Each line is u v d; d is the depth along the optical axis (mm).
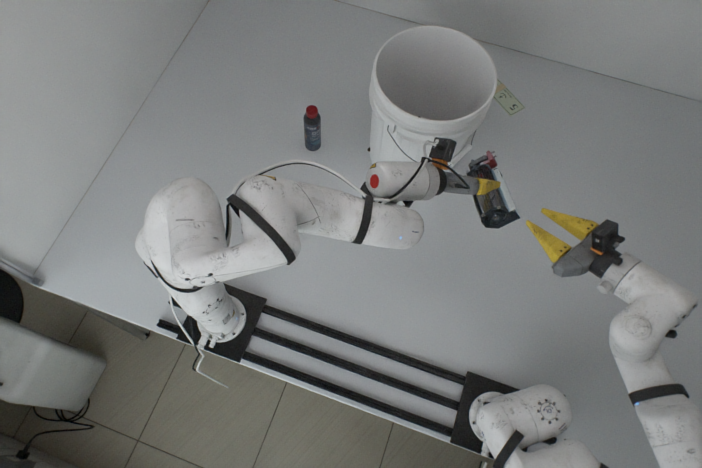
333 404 1952
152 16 1465
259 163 1485
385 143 1309
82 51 1239
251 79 1611
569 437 1197
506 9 1559
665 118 1583
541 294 1340
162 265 809
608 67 1618
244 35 1685
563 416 898
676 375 1262
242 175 1468
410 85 1431
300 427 1916
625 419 1217
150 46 1504
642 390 828
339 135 1531
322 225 797
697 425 719
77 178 1378
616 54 1566
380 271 1357
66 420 1891
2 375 1516
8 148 1117
